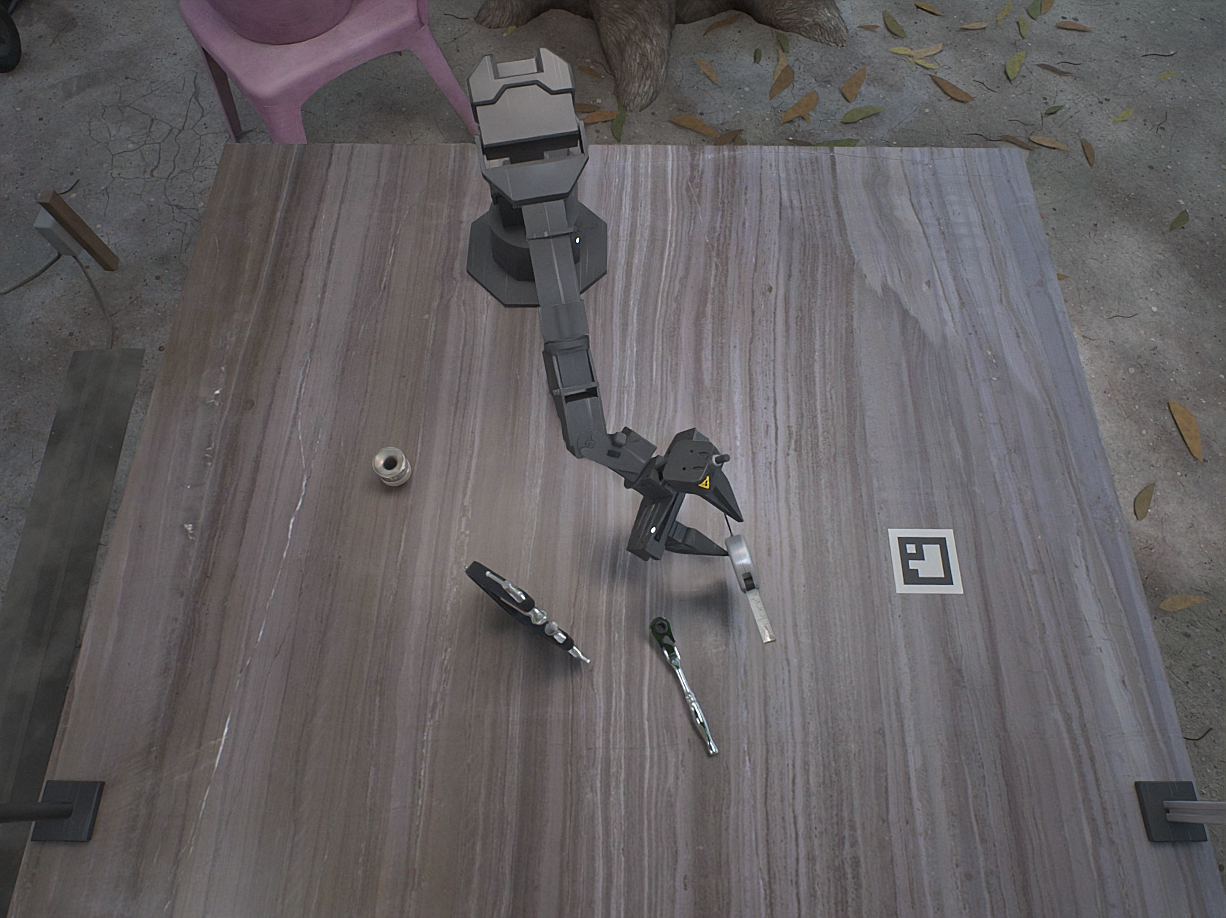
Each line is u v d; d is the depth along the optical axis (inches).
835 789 32.89
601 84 89.02
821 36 91.70
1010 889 31.35
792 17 91.32
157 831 32.08
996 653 35.25
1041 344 42.07
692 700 33.73
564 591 36.35
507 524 37.70
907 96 88.51
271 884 31.31
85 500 67.50
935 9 94.33
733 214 45.65
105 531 66.63
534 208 28.39
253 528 37.55
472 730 33.80
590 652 35.20
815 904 31.12
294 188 46.34
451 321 42.49
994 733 33.83
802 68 90.27
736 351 41.78
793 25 91.87
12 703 60.44
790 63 90.60
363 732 33.74
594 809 32.53
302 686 34.52
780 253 44.50
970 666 35.01
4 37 88.15
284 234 44.91
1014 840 32.09
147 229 80.12
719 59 90.80
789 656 35.17
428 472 38.80
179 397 40.48
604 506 38.10
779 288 43.49
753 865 31.69
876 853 31.89
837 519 37.88
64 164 83.78
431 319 42.54
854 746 33.60
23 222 80.49
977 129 86.45
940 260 44.35
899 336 42.23
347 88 88.58
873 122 86.80
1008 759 33.39
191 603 36.02
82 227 72.90
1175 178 83.66
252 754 33.34
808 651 35.26
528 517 37.85
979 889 31.35
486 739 33.65
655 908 31.04
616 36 86.62
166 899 31.06
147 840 31.93
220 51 67.07
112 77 89.28
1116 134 86.28
